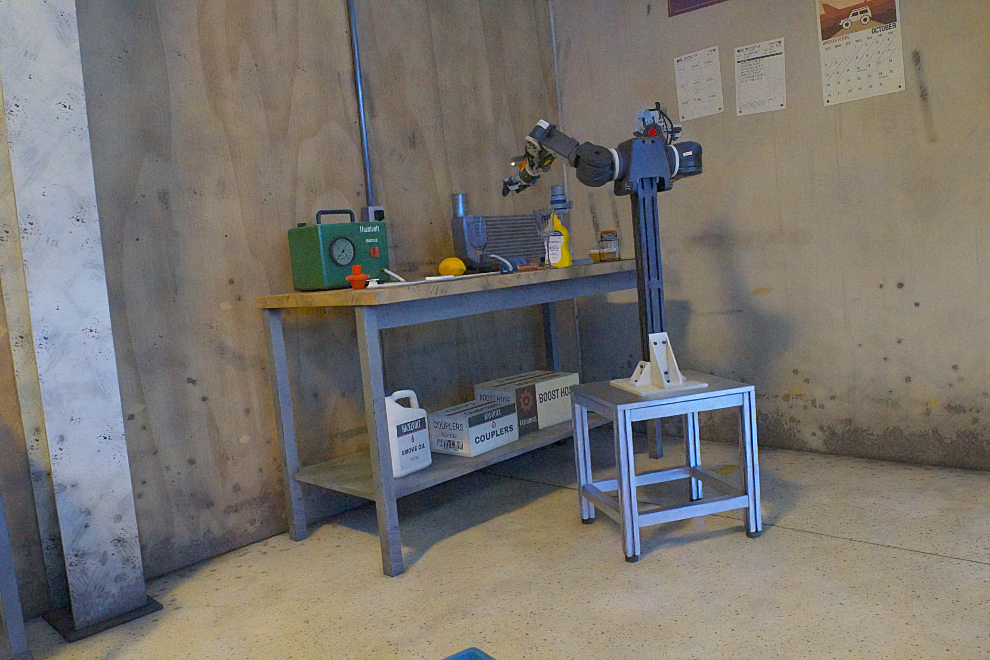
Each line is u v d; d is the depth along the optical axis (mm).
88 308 2111
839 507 2576
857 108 2929
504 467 3444
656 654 1768
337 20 2973
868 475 2871
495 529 2678
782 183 3173
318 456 2926
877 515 2472
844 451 3137
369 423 2318
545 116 3828
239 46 2689
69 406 2085
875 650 1690
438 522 2801
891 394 2981
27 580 2224
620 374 3870
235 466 2689
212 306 2628
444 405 3370
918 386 2908
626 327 3808
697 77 3369
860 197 2966
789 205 3165
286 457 2693
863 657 1667
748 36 3187
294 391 2853
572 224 3956
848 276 3037
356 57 2988
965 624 1756
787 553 2252
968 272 2740
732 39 3237
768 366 3320
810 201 3102
